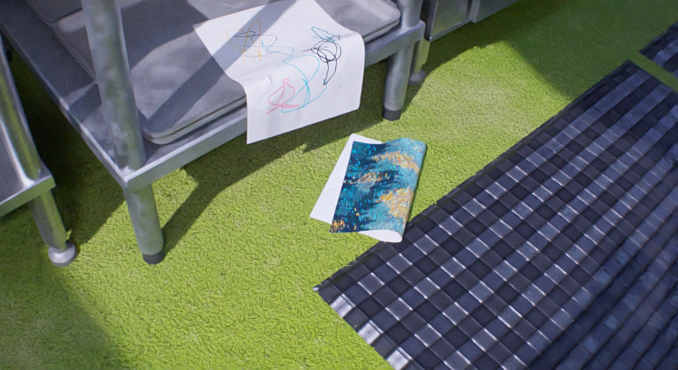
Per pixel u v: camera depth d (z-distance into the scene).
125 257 1.043
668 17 1.638
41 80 1.006
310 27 1.085
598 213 1.159
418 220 1.128
